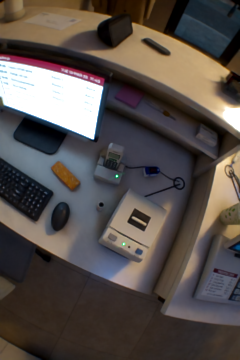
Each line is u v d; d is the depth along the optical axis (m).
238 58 1.740
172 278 0.566
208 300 0.486
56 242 0.636
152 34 0.510
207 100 0.452
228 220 0.540
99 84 0.417
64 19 0.475
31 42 0.425
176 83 0.447
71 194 0.689
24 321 1.094
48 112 0.586
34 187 0.657
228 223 0.550
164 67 0.459
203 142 0.613
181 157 0.805
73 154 0.729
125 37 0.465
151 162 0.774
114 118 0.800
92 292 1.263
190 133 0.613
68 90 0.467
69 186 0.680
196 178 0.779
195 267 0.531
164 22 1.785
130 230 0.563
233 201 0.614
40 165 0.696
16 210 0.638
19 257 0.837
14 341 1.009
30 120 0.724
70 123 0.603
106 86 0.418
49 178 0.690
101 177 0.684
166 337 1.228
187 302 0.497
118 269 0.647
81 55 0.440
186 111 0.625
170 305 0.488
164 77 0.445
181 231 0.689
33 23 0.453
